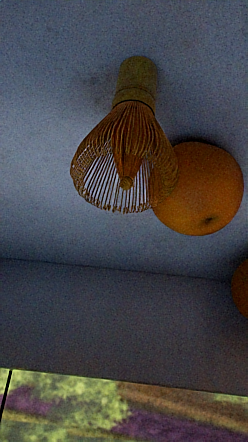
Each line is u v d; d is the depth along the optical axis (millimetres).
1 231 526
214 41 330
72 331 514
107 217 487
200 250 513
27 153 430
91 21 328
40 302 533
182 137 396
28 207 489
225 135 390
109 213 482
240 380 487
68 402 477
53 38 341
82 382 488
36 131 409
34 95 380
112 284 546
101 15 324
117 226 497
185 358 498
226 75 348
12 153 432
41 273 554
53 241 530
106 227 500
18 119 401
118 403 476
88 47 343
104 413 471
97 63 352
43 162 436
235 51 334
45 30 337
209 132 389
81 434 460
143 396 480
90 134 286
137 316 524
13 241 538
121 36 334
